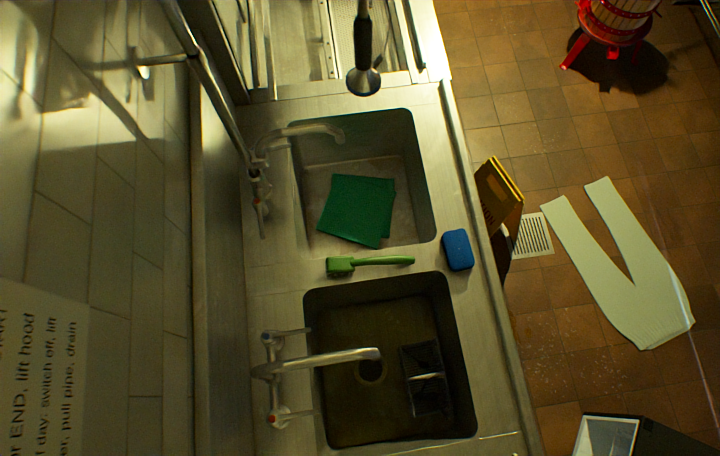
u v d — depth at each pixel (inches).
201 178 36.30
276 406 39.56
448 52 99.28
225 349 35.83
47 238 18.06
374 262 44.70
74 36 22.13
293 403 41.73
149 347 25.47
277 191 49.03
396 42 61.90
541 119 93.80
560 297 81.05
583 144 91.94
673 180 89.50
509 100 95.27
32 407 15.76
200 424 30.11
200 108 38.56
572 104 95.20
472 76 97.20
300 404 41.71
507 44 100.32
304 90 53.75
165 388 26.78
